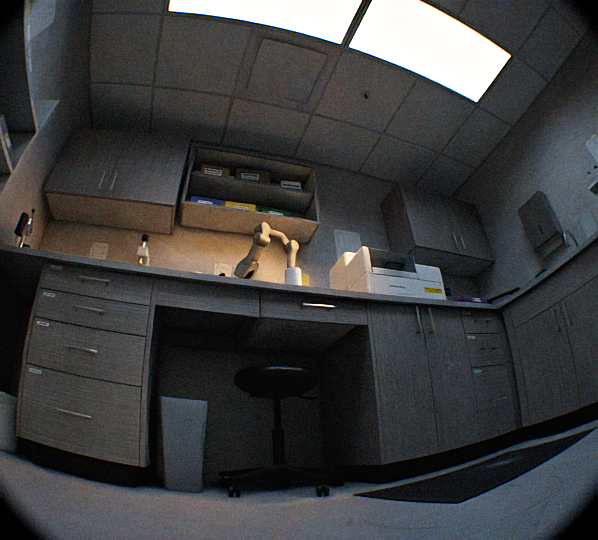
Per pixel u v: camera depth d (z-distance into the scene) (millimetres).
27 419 884
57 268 1230
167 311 1681
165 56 1972
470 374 1624
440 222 2655
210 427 1684
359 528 552
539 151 2241
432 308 1762
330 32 1922
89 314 1197
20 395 917
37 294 1141
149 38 1820
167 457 1146
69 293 1203
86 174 1852
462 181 3182
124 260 2000
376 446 1321
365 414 1465
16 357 1439
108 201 1862
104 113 2296
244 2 1696
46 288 1171
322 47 2033
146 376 1165
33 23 944
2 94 907
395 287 1777
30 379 968
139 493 880
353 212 2824
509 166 2594
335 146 2822
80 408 1004
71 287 1218
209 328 1890
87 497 613
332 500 970
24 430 855
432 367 1576
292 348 1890
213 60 2059
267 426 1785
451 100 2364
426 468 1368
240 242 2341
